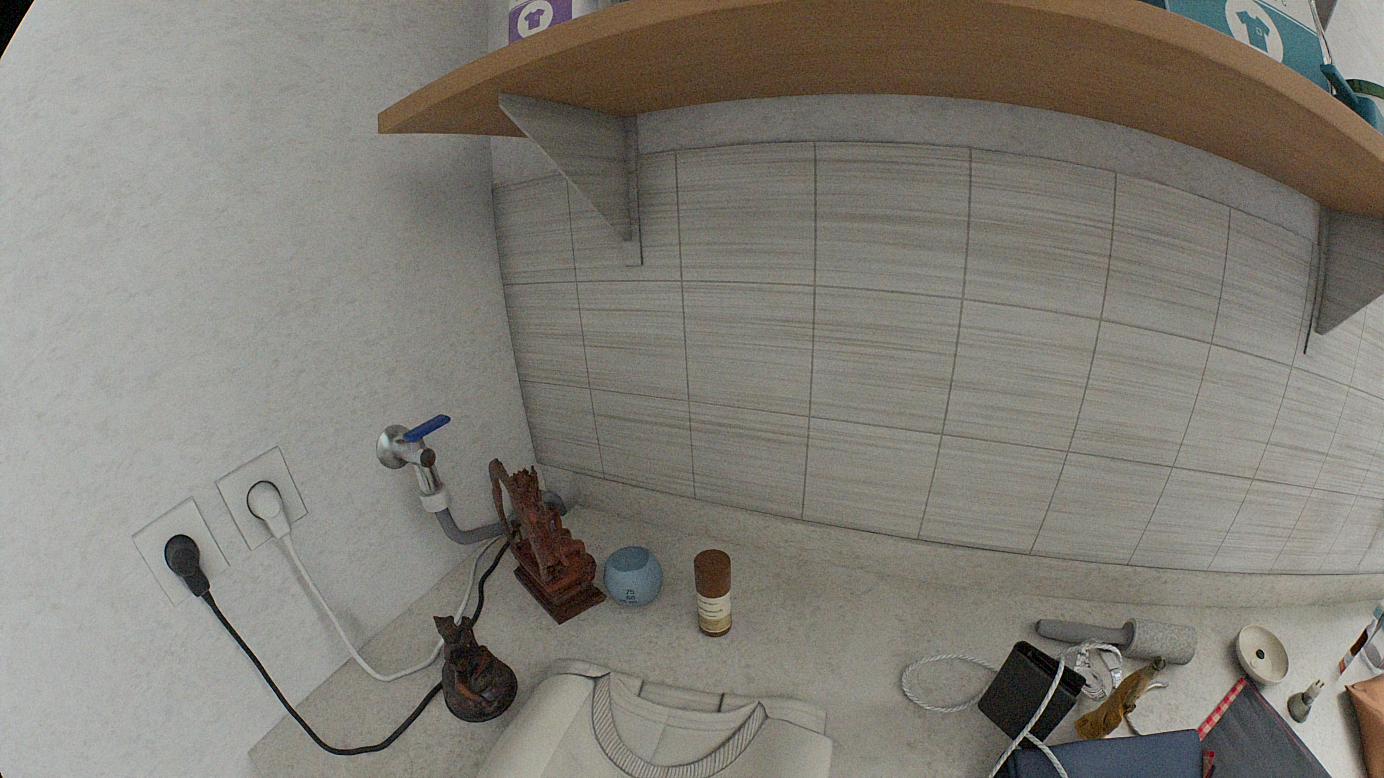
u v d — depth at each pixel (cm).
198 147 19.4
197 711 20.9
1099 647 33.6
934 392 45.3
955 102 33.3
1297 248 19.7
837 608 51.6
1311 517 25.9
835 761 33.8
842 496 54.7
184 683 20.5
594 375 61.6
